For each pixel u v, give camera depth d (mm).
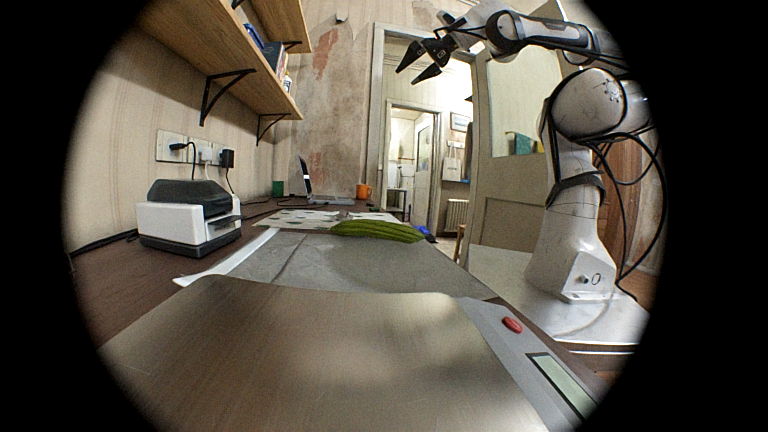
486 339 80
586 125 157
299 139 1219
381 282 212
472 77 1368
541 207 819
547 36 187
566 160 221
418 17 1112
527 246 906
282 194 1144
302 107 1181
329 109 1204
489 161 1248
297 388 50
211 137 548
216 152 586
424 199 3368
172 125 351
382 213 701
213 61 368
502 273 318
